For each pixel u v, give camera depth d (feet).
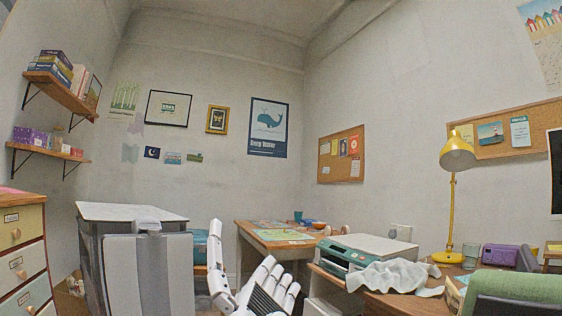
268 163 7.372
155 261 2.035
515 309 0.429
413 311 1.311
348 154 5.493
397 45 4.140
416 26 3.614
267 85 7.639
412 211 3.597
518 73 1.843
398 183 3.996
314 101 7.388
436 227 3.073
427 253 3.125
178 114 6.345
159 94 6.140
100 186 5.228
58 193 3.384
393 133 4.234
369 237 3.745
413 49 3.742
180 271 2.326
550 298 0.305
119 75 5.681
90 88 4.513
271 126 7.534
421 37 3.528
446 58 3.049
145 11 6.029
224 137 6.891
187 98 6.482
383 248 2.943
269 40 7.863
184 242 2.424
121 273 1.735
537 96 1.597
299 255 4.091
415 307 1.366
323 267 3.307
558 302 0.260
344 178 5.539
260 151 7.296
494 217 2.159
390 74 4.356
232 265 6.544
